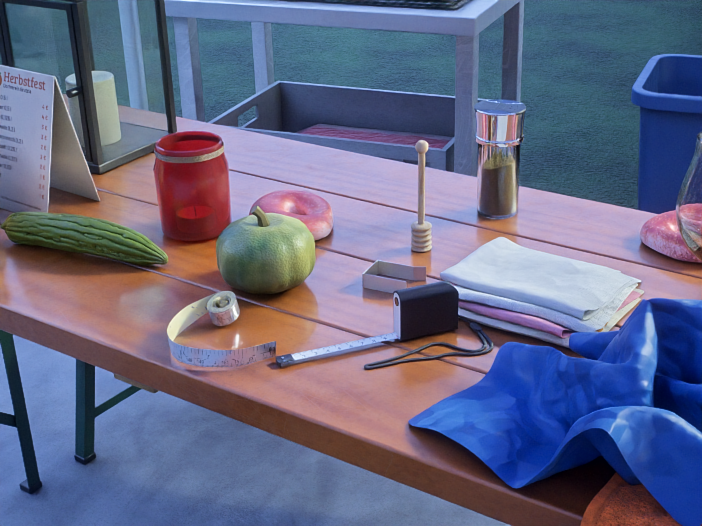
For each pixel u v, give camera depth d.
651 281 0.981
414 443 0.762
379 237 1.086
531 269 0.971
